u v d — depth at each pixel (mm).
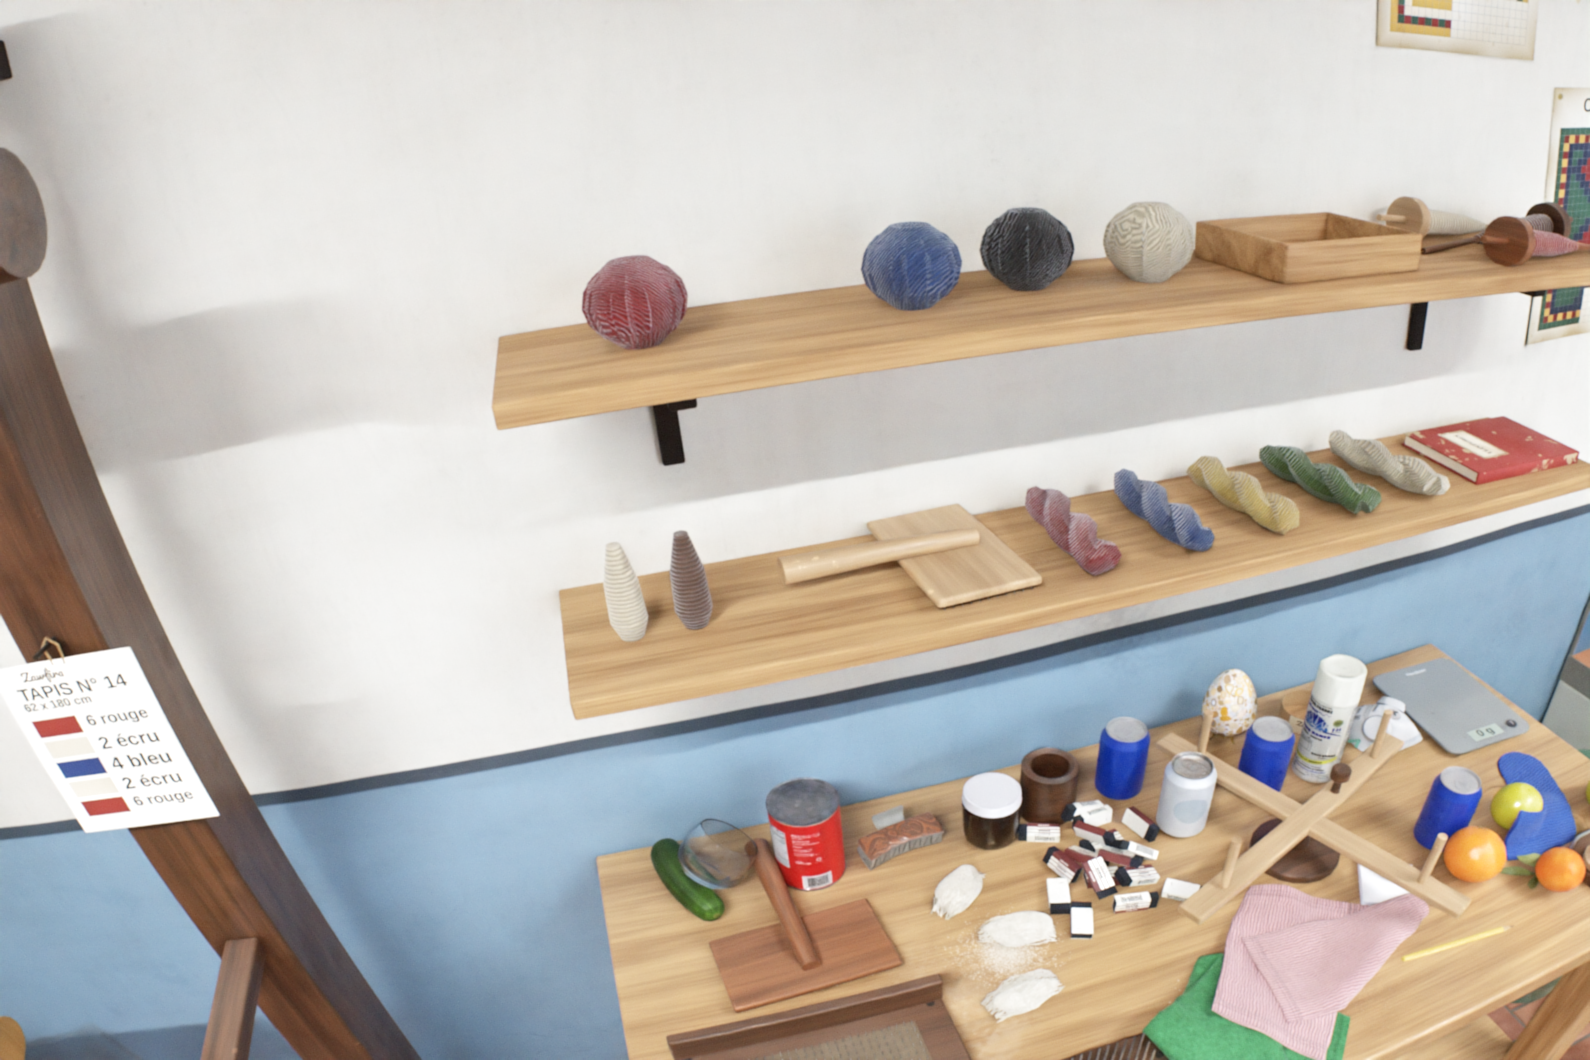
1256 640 1421
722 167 932
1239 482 1111
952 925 1139
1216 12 964
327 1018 1013
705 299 990
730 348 835
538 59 843
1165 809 1216
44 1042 1253
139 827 833
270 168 825
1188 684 1426
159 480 929
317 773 1137
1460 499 1107
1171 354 1151
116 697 752
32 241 560
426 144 854
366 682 1096
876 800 1360
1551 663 1713
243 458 943
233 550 984
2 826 1060
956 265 877
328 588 1032
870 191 978
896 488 1145
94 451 895
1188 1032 913
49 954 1173
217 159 807
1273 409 1228
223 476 946
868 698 1282
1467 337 1260
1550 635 1665
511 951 1358
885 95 934
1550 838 1100
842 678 1256
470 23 812
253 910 912
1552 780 1195
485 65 834
